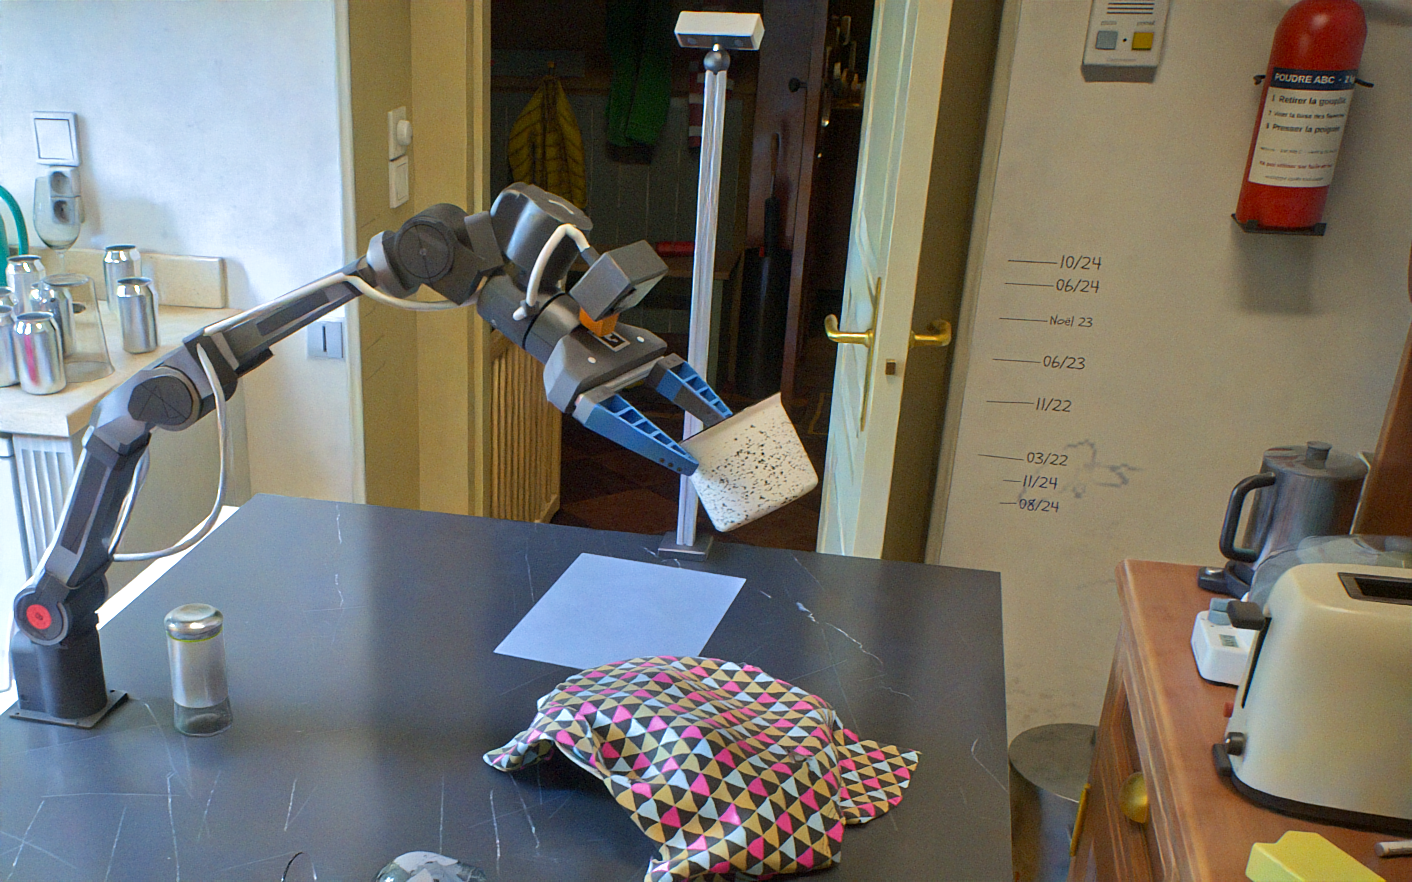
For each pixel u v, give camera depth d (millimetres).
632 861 1311
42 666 1516
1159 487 2413
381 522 2009
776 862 1271
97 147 2680
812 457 4626
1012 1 2166
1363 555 1426
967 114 2549
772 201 4829
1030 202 2286
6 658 1580
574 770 1445
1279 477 1524
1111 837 1609
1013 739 2515
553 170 5078
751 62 4866
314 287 1240
